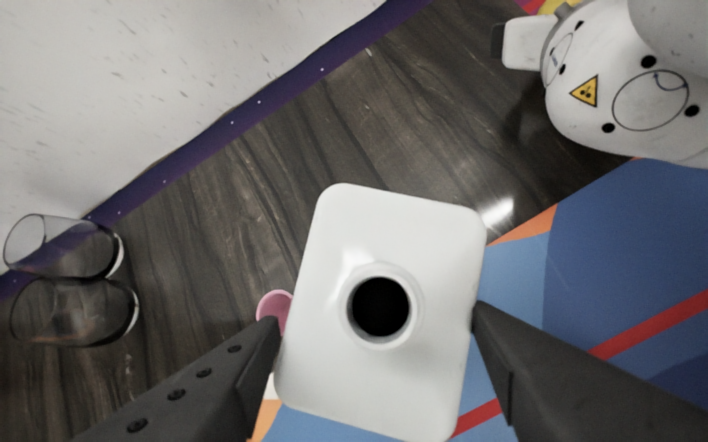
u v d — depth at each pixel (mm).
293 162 501
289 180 494
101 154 537
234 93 552
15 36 373
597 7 200
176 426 90
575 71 186
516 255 376
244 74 536
